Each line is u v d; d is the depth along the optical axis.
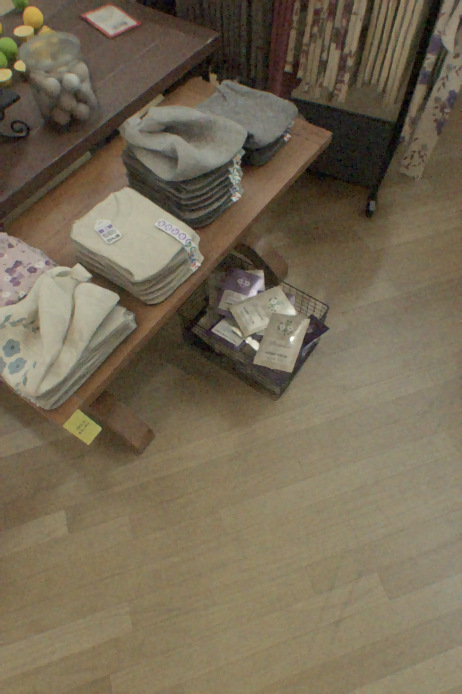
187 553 1.502
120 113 1.465
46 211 1.389
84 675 1.350
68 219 1.371
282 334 1.583
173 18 1.715
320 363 1.824
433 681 1.322
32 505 1.588
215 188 1.277
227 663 1.356
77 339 1.012
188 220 1.314
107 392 1.608
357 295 1.977
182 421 1.722
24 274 1.163
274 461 1.640
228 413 1.733
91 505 1.583
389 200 2.243
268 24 1.766
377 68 1.739
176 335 1.904
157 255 1.133
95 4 1.780
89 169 1.475
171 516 1.559
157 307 1.210
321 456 1.645
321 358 1.835
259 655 1.363
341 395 1.756
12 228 1.359
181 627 1.402
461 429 1.680
